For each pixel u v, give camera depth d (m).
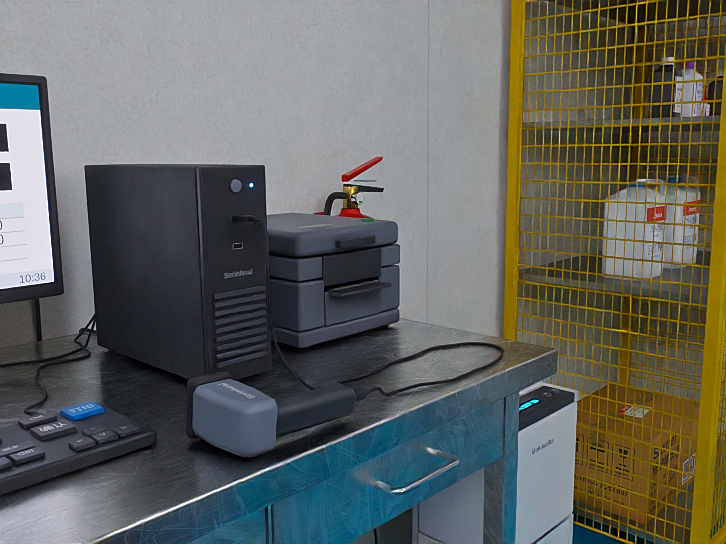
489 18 2.014
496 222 2.152
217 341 0.894
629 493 1.984
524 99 2.190
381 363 1.015
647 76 2.645
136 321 1.007
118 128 1.256
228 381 0.749
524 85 2.181
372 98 1.708
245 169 0.900
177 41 1.320
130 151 1.277
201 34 1.355
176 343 0.940
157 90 1.302
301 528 0.781
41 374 0.981
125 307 1.024
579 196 2.514
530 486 1.638
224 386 0.732
